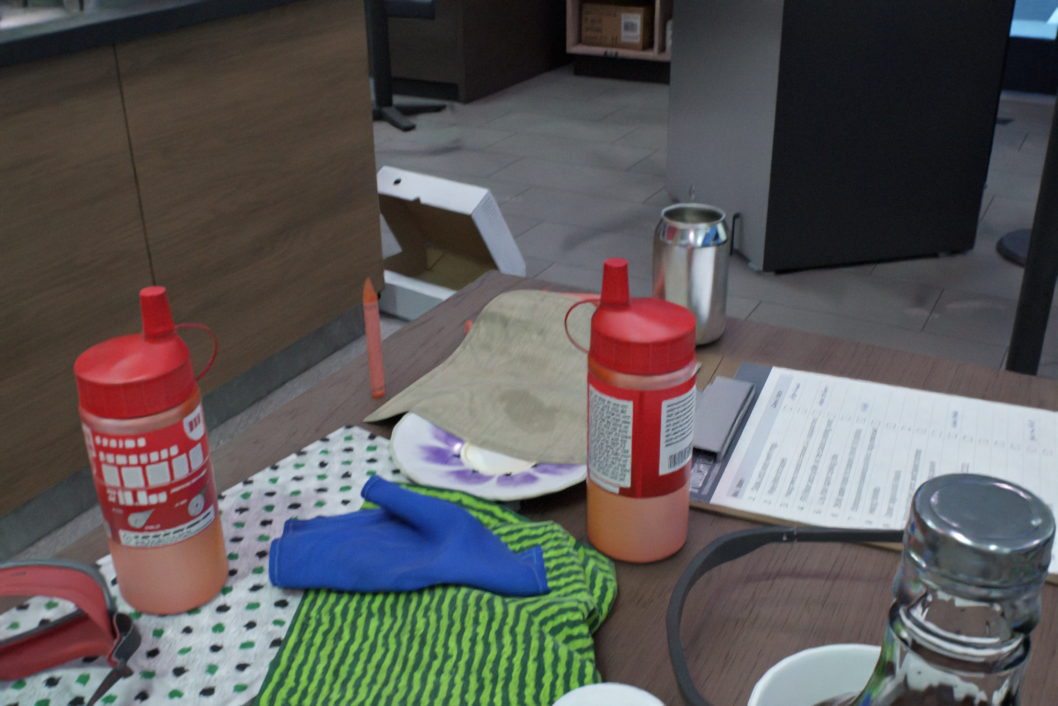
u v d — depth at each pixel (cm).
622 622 62.9
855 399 85.8
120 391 56.7
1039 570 20.8
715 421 81.1
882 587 65.3
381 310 283.1
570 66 560.7
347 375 91.7
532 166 398.7
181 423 59.0
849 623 62.5
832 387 87.6
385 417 83.1
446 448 78.9
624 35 520.8
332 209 242.8
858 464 77.1
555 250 320.5
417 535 67.4
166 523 60.4
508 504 73.3
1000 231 330.3
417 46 487.9
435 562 61.3
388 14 489.0
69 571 56.6
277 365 243.1
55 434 187.4
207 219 209.4
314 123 231.4
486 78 498.7
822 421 82.7
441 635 58.2
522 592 61.9
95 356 58.6
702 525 71.5
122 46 183.3
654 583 66.1
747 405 84.3
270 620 62.9
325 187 239.0
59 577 56.2
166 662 59.7
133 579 62.0
